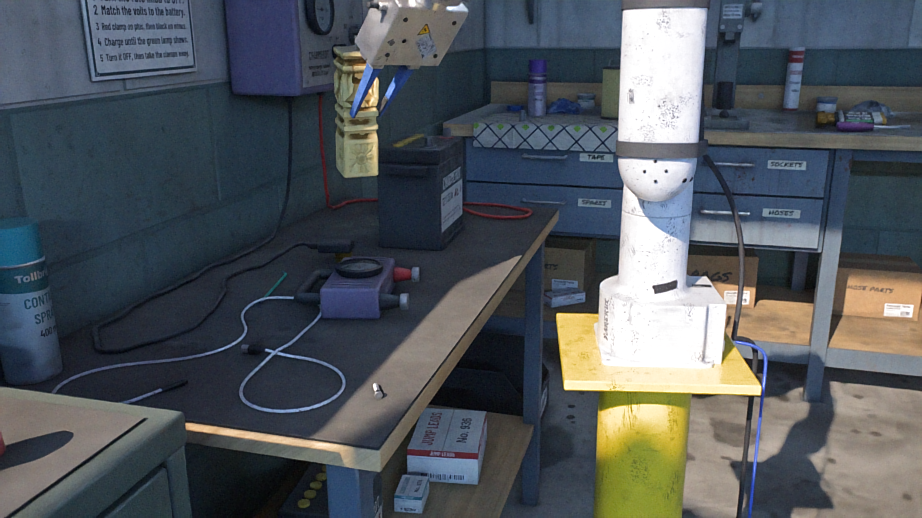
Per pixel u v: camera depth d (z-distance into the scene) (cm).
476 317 120.6
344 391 96.4
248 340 112.1
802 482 219.4
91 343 111.4
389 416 90.2
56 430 62.7
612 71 269.7
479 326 122.0
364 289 118.1
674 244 91.3
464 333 114.4
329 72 157.4
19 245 94.5
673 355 92.4
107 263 122.5
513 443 193.7
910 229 305.1
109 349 107.6
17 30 103.4
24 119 105.4
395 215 155.2
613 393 97.0
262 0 143.6
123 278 126.3
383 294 119.3
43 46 107.6
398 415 90.4
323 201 193.6
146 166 129.5
